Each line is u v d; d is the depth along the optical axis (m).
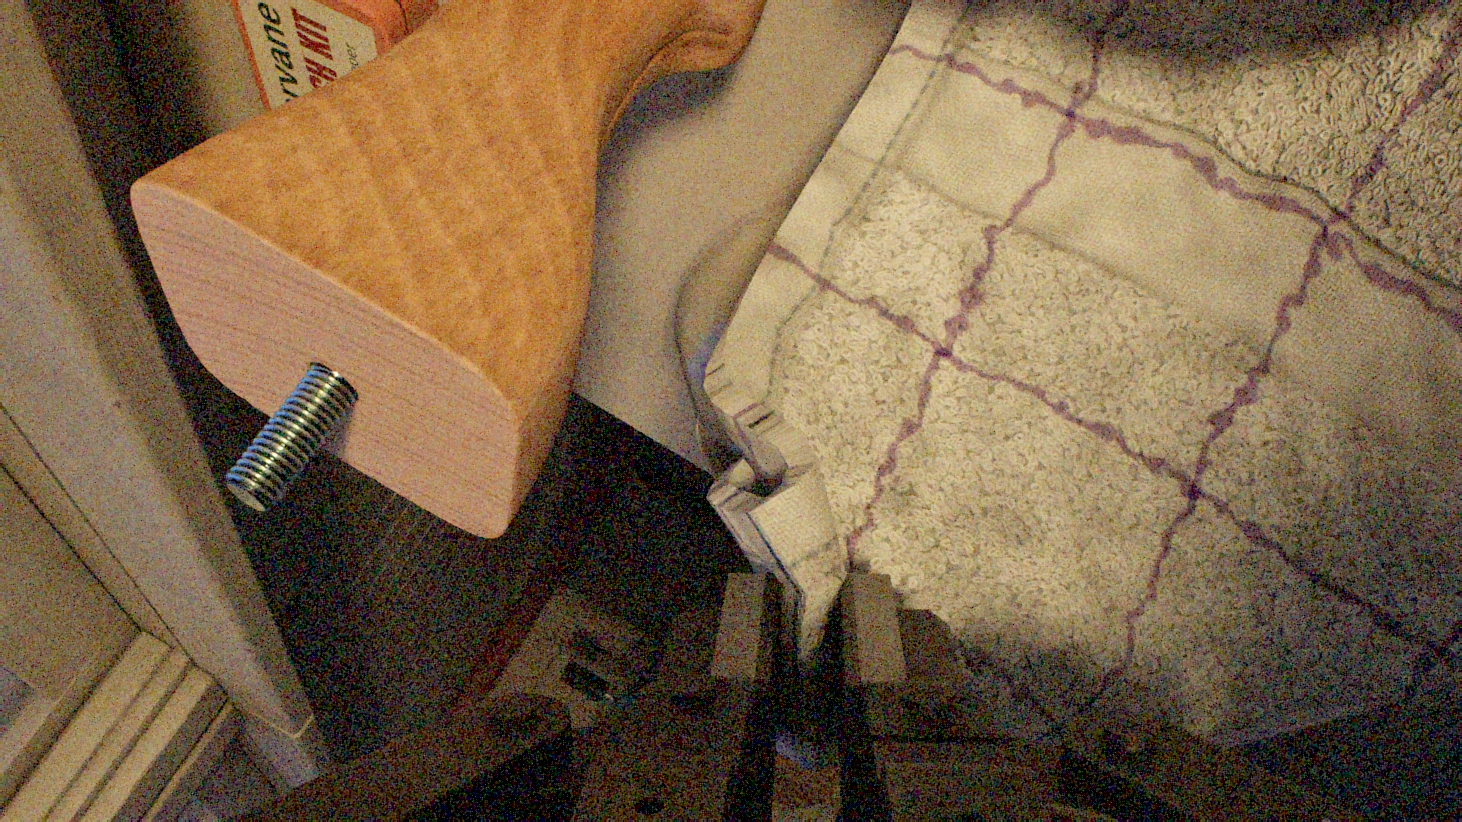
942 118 0.202
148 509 0.459
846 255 0.198
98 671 0.797
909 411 0.190
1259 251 0.185
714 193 0.287
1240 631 0.192
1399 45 0.162
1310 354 0.183
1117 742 0.114
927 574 0.180
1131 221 0.193
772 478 0.170
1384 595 0.185
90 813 0.802
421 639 1.842
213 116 0.381
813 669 0.158
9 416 0.453
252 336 0.174
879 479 0.186
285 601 0.906
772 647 0.145
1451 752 1.631
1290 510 0.190
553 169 0.166
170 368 0.376
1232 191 0.185
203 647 0.734
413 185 0.157
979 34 0.199
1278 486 0.190
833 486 0.185
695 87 0.261
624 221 0.315
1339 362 0.180
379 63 0.171
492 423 0.156
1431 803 1.765
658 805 0.100
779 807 2.925
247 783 1.452
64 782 0.781
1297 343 0.183
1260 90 0.178
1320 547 0.189
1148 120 0.189
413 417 0.168
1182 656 0.190
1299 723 0.348
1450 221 0.160
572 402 1.848
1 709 0.756
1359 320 0.175
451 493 0.187
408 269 0.148
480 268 0.152
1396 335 0.171
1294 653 0.190
